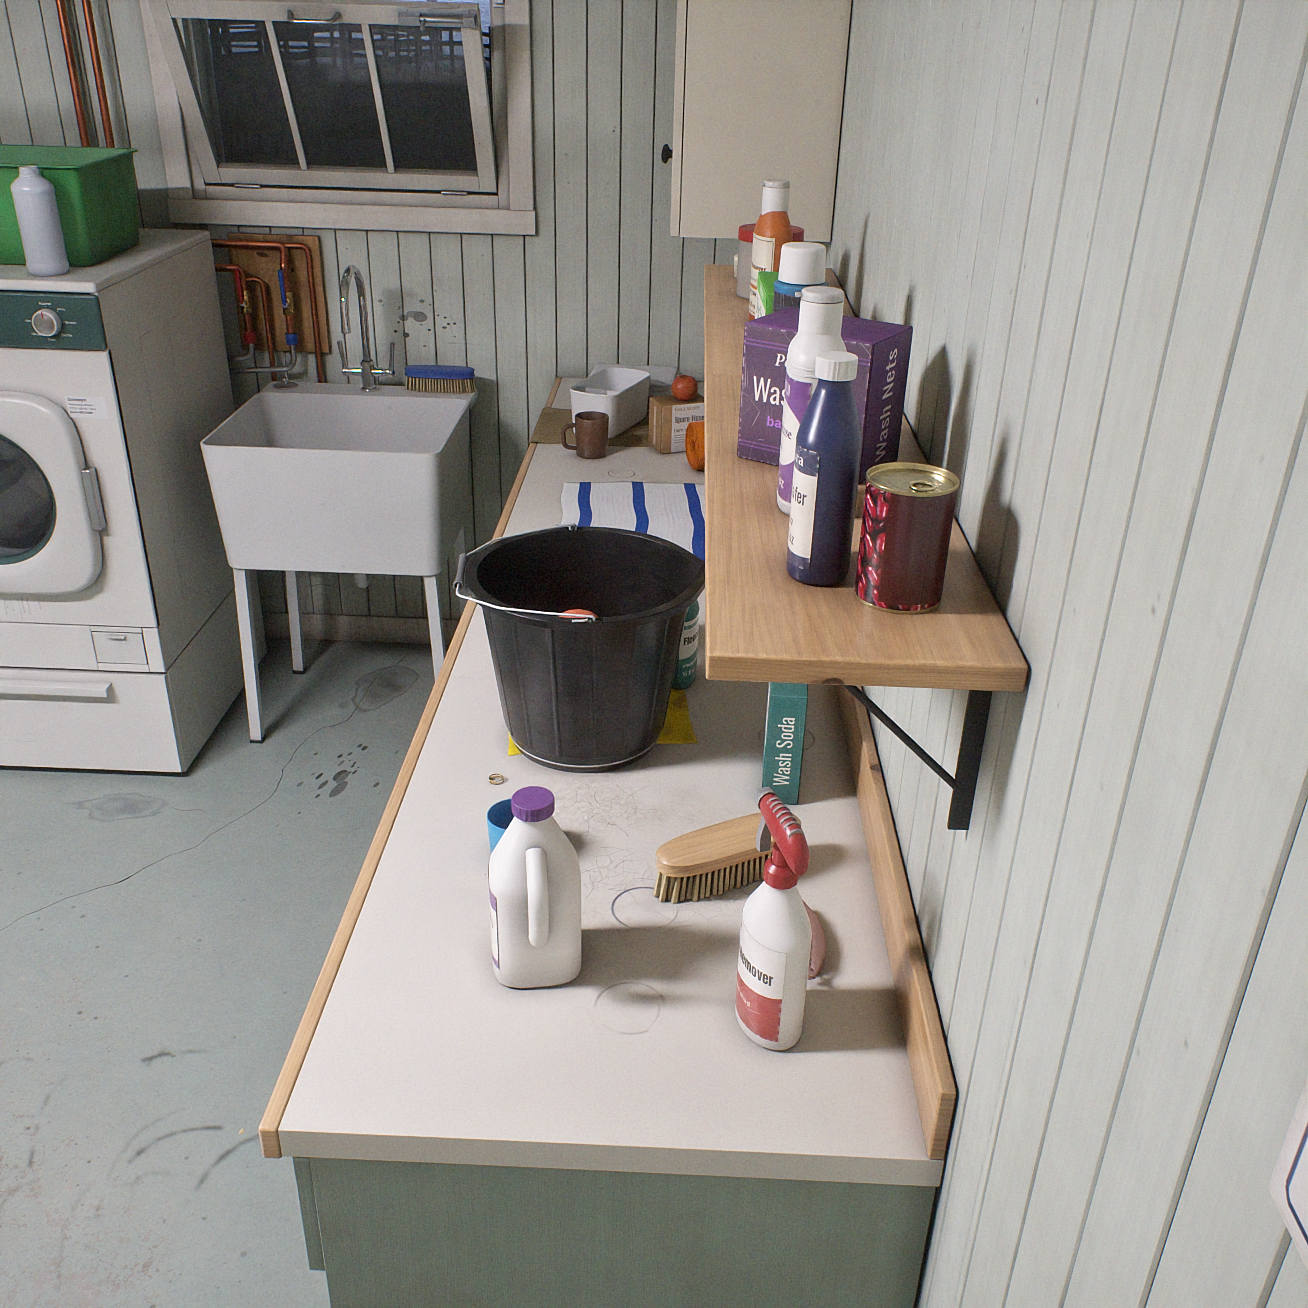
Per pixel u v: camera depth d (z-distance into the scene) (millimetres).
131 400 2917
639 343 3585
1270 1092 564
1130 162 791
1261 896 579
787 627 1012
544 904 1284
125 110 3347
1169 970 681
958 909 1179
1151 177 753
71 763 3303
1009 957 998
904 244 1623
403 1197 1240
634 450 3052
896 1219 1229
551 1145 1195
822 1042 1317
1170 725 692
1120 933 756
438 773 1756
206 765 3392
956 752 1211
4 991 2612
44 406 2811
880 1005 1368
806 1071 1281
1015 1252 956
